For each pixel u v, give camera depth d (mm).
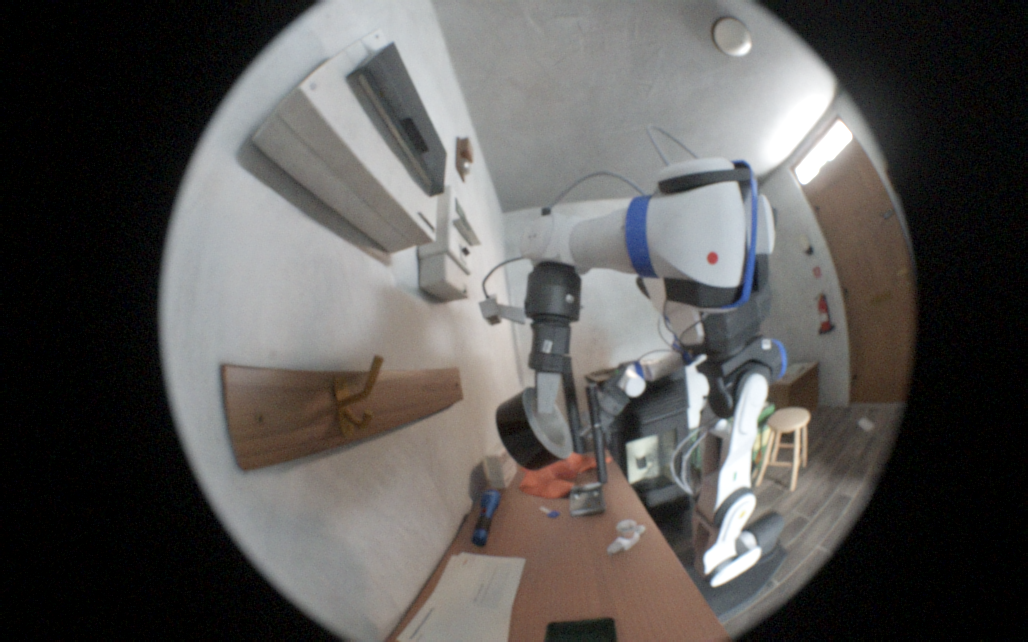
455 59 608
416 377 331
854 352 663
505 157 1372
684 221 150
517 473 574
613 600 118
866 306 516
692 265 161
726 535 282
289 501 68
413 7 186
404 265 379
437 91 511
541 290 342
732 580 213
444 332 521
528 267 1911
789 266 1492
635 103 957
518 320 360
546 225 308
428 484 298
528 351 1789
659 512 926
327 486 120
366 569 93
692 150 1298
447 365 504
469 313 734
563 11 406
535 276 354
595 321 1800
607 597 125
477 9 354
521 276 1899
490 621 95
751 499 303
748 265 139
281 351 120
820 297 1052
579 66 734
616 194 1919
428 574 173
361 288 255
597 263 268
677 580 115
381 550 133
